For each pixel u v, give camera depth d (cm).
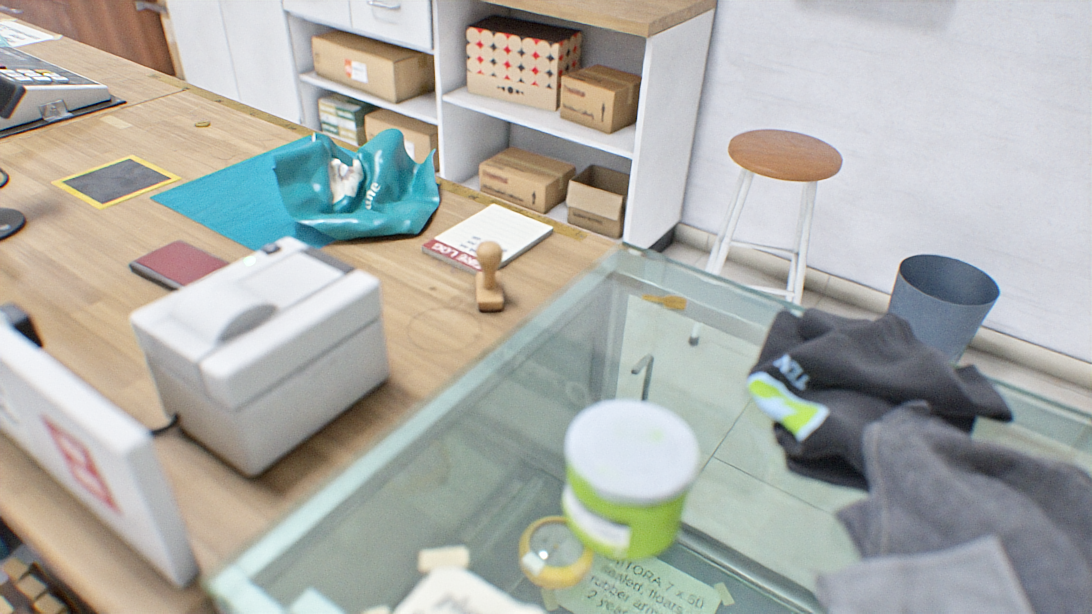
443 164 273.5
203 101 133.3
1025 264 214.1
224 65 321.3
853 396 67.3
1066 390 218.2
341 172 101.0
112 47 331.0
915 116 212.5
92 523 59.0
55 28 325.9
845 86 219.7
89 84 127.4
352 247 94.6
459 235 96.3
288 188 95.6
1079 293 209.5
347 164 107.8
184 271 86.1
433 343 79.3
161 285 85.7
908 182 222.2
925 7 198.4
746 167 195.8
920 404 66.0
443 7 243.0
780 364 68.3
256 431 60.6
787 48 224.2
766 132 210.4
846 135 226.2
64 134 119.4
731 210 227.1
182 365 58.9
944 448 60.1
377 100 279.0
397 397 72.3
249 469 61.9
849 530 56.3
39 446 59.8
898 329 76.2
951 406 65.7
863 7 207.0
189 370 58.6
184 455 65.2
